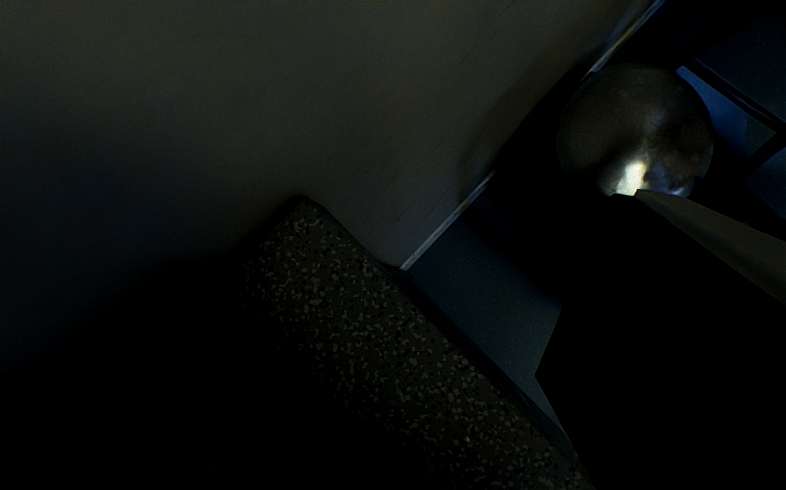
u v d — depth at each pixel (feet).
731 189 3.661
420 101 1.177
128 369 1.014
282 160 0.847
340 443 0.904
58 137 0.456
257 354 0.929
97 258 0.644
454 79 1.255
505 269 3.797
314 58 0.690
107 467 0.947
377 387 0.903
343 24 0.683
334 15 0.651
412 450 0.890
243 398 0.927
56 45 0.393
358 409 0.904
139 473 0.940
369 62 0.827
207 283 1.000
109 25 0.412
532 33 1.516
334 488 0.900
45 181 0.483
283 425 0.917
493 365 3.039
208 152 0.662
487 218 3.833
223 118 0.632
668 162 2.501
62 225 0.547
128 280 0.749
